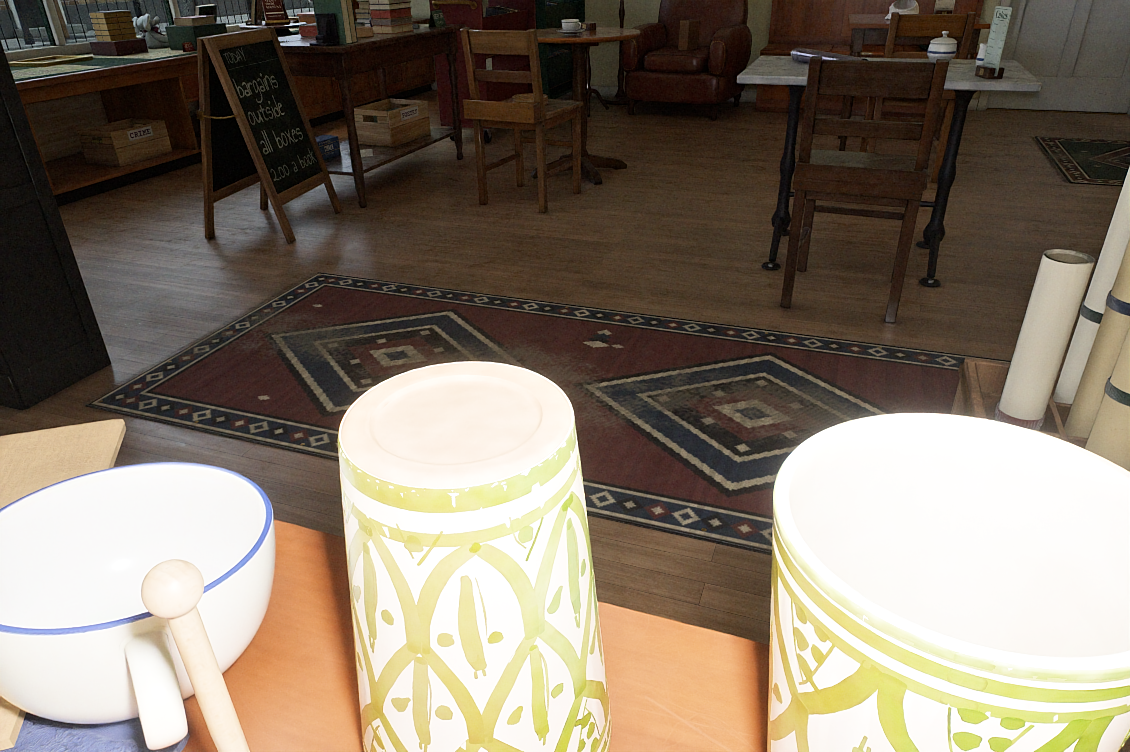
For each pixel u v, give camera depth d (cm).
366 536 18.5
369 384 227.1
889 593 21.3
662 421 205.9
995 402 115.3
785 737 18.2
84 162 452.3
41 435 41.1
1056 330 101.0
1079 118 551.9
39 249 216.3
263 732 25.5
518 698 20.0
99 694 22.5
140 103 475.0
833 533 20.1
